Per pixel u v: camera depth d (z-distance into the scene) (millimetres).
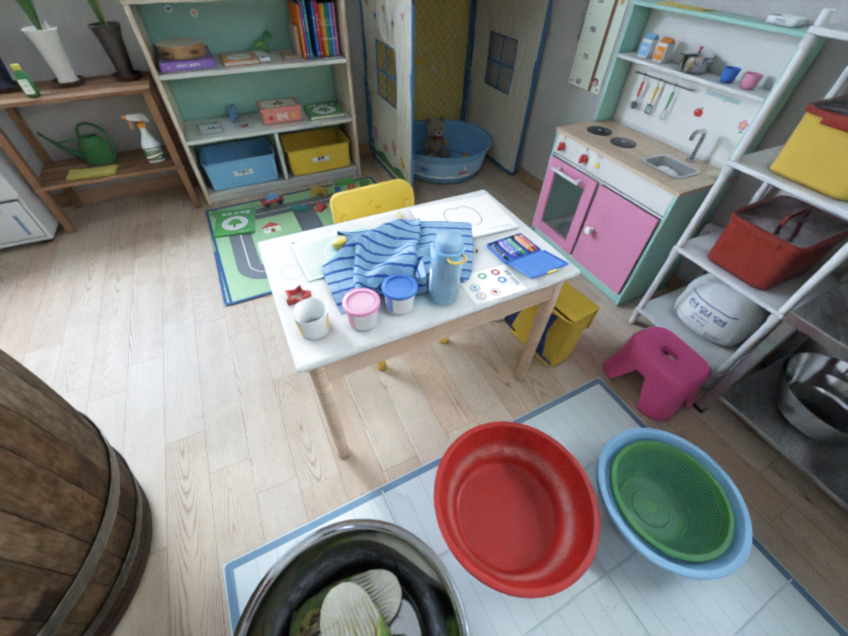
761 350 1010
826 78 1041
